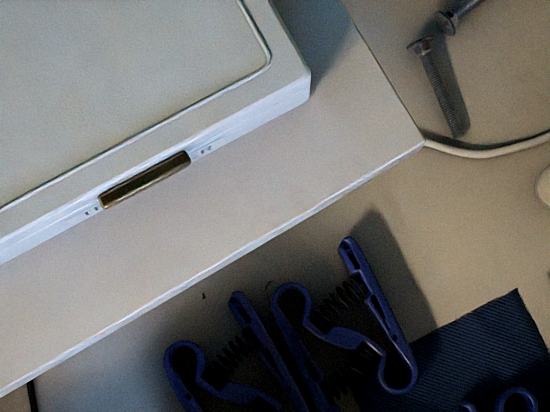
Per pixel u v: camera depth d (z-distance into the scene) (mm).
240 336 748
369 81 497
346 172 491
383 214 760
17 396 743
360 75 498
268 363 722
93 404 741
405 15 783
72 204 451
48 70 459
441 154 766
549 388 736
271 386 742
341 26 502
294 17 503
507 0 784
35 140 454
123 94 457
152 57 459
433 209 760
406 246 756
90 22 462
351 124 494
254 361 745
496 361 740
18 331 481
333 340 723
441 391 738
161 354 746
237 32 461
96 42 461
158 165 457
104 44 460
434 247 756
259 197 490
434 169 765
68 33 461
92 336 481
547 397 735
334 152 492
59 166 452
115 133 454
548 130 768
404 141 493
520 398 736
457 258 754
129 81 458
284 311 750
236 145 493
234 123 463
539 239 756
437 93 763
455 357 741
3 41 461
